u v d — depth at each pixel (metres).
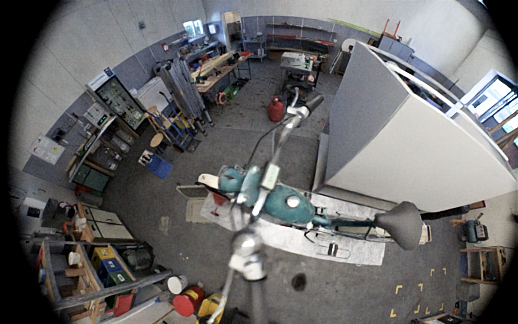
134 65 1.881
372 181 0.809
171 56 2.809
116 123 1.980
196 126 2.475
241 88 3.078
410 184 0.636
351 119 0.818
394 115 0.361
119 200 1.605
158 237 1.381
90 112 1.137
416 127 0.337
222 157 2.079
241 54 2.658
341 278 1.129
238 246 0.166
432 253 0.961
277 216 0.489
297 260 1.316
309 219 0.542
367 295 0.930
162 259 1.220
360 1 1.603
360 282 1.053
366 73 0.615
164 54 2.550
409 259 1.045
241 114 2.590
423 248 1.062
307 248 0.963
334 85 3.290
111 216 1.211
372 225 0.436
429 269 0.839
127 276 0.604
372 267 1.130
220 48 2.581
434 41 1.233
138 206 1.593
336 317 0.841
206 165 2.009
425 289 0.688
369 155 0.609
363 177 0.813
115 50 1.255
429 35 1.221
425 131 0.321
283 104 2.414
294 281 1.174
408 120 0.339
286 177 1.891
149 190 1.759
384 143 0.494
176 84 1.304
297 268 1.261
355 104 0.774
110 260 0.600
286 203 0.464
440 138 0.292
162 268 1.148
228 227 1.070
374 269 1.109
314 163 1.996
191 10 2.410
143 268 0.975
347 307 0.894
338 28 2.540
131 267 0.794
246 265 0.162
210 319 0.116
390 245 1.237
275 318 0.912
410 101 0.282
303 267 1.263
